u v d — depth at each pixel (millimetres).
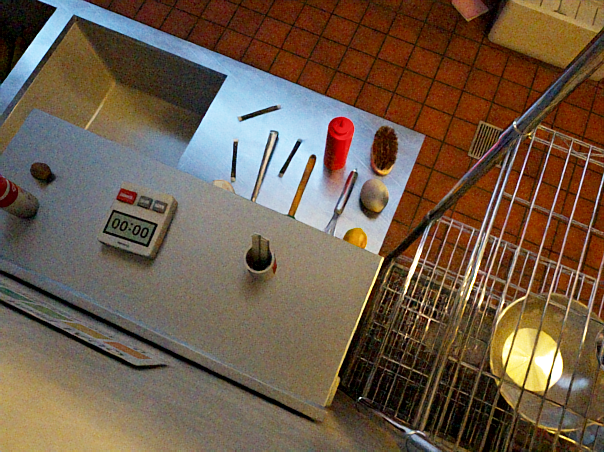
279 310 518
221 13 2266
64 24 1166
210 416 268
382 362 1645
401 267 1654
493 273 1919
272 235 542
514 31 2127
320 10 2282
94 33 1226
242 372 461
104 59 1350
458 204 2003
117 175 560
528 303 871
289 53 2207
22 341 238
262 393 455
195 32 2232
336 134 915
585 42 2019
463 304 523
